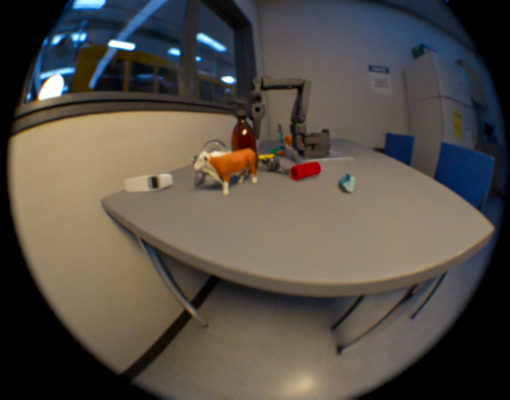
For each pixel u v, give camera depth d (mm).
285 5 1312
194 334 394
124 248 314
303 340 364
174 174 460
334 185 270
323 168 391
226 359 278
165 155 510
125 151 352
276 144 1111
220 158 261
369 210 169
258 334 427
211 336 401
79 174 207
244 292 696
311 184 289
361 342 171
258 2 1402
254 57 1314
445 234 69
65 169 163
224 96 4872
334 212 182
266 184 313
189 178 400
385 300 414
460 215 71
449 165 299
